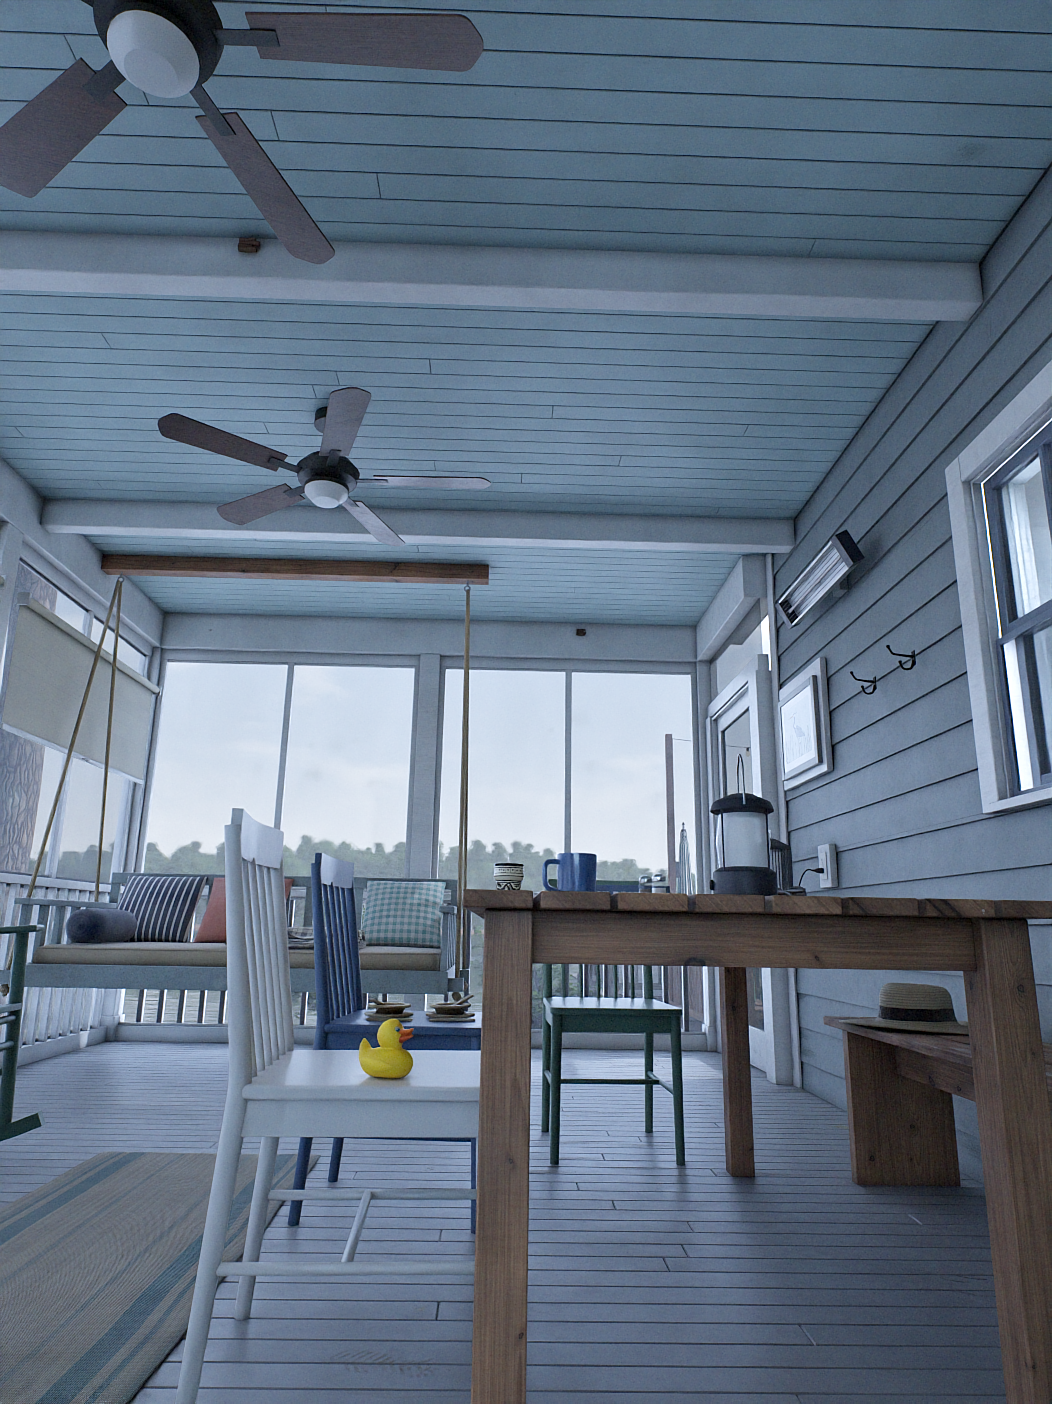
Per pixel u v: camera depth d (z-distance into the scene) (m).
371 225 2.595
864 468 3.549
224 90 2.183
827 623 3.910
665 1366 1.446
